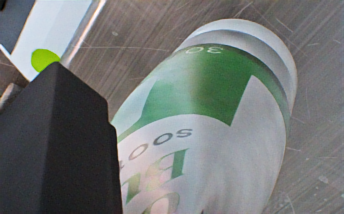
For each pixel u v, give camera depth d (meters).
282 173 0.309
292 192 0.317
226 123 0.080
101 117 0.052
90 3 0.271
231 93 0.094
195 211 0.054
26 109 0.053
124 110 0.095
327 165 0.297
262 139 0.090
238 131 0.081
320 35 0.247
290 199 0.321
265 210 0.332
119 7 0.262
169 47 0.270
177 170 0.064
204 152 0.067
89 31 0.275
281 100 0.112
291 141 0.292
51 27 0.311
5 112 0.059
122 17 0.265
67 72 0.054
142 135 0.079
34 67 0.333
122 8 0.262
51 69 0.055
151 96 0.092
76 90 0.053
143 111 0.088
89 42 0.280
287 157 0.300
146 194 0.064
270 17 0.247
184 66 0.104
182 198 0.057
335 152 0.290
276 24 0.249
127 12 0.263
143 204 0.063
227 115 0.083
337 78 0.260
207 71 0.101
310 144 0.290
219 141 0.072
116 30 0.271
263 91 0.105
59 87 0.050
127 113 0.092
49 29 0.312
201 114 0.080
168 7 0.256
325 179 0.304
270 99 0.106
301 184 0.311
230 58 0.110
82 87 0.054
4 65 0.460
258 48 0.122
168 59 0.114
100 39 0.277
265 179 0.088
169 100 0.087
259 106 0.098
